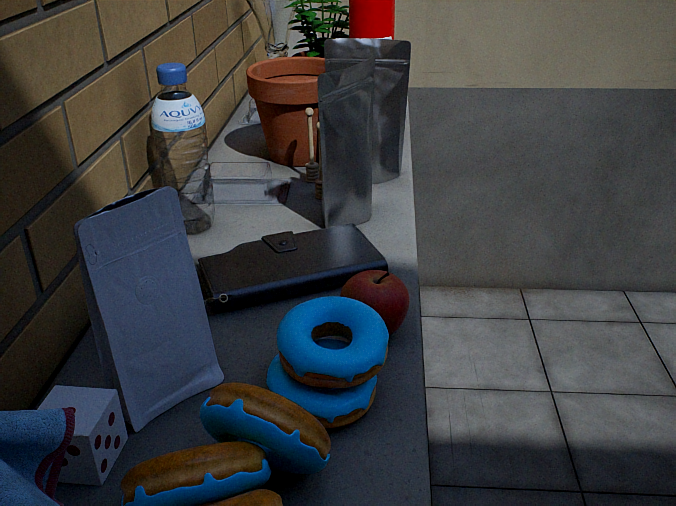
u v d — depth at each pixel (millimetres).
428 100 1746
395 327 641
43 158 595
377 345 545
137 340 535
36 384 592
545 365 1688
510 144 1789
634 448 1442
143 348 540
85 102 676
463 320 1863
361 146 845
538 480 1370
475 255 1959
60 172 628
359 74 824
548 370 1671
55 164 618
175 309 556
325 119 793
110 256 505
